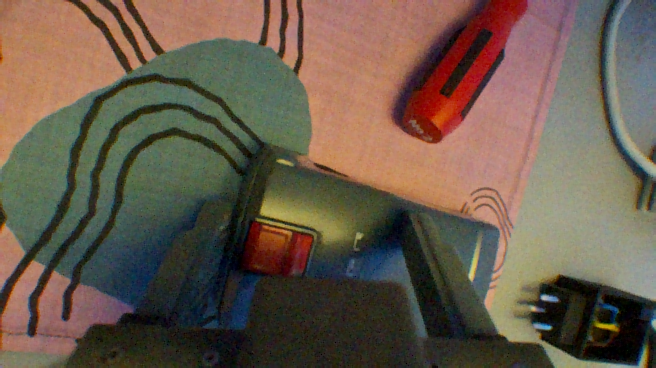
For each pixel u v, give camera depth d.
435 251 0.146
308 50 0.189
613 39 0.259
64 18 0.152
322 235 0.167
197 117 0.174
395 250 0.183
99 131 0.161
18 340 0.159
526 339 0.274
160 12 0.163
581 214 0.279
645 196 0.296
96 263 0.166
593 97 0.269
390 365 0.061
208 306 0.187
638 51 0.280
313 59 0.190
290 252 0.160
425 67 0.214
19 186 0.153
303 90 0.191
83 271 0.165
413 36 0.209
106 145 0.162
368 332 0.067
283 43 0.184
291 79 0.188
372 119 0.206
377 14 0.200
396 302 0.074
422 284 0.145
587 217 0.282
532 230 0.263
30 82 0.150
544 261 0.271
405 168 0.218
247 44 0.178
